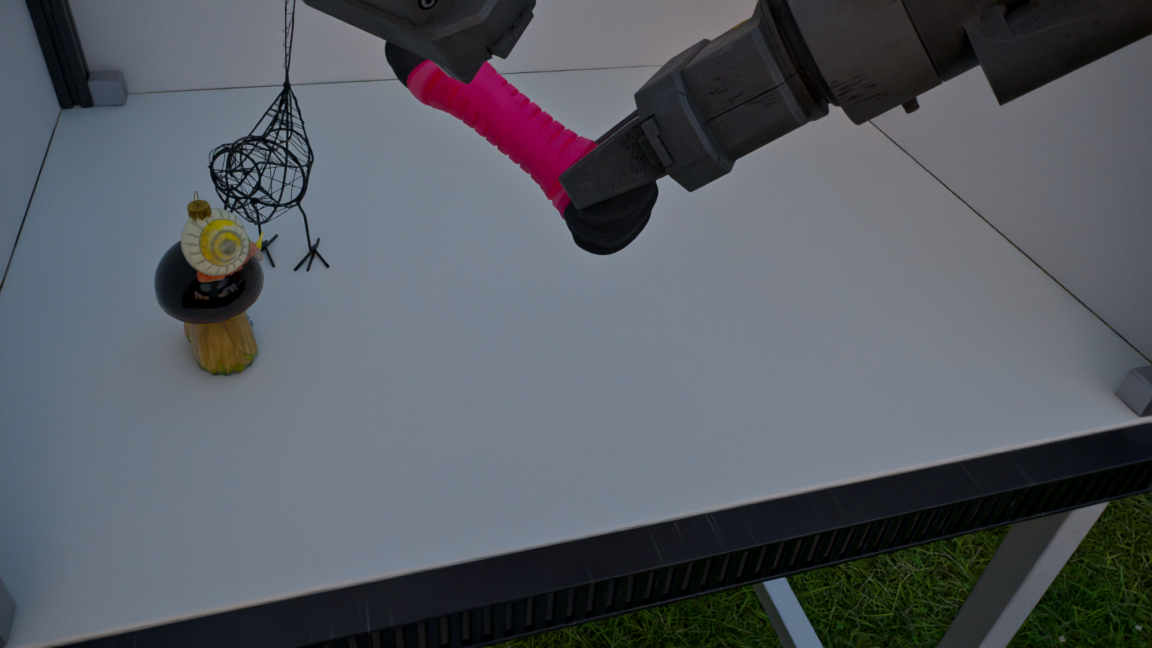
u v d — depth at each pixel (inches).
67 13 33.13
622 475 21.96
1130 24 13.24
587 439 22.83
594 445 22.68
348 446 22.04
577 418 23.40
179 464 21.20
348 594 18.92
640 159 16.98
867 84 15.10
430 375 24.28
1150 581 64.34
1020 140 31.01
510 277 28.10
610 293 27.83
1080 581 64.00
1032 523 30.21
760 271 29.40
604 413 23.62
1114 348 27.53
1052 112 29.51
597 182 17.46
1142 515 69.04
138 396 22.85
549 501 21.15
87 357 23.83
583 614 20.48
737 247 30.43
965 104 33.38
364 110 36.42
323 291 26.83
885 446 23.43
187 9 34.68
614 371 24.97
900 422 24.20
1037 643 59.43
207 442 21.80
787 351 26.23
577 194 17.70
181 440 21.79
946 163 34.80
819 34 14.79
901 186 34.73
